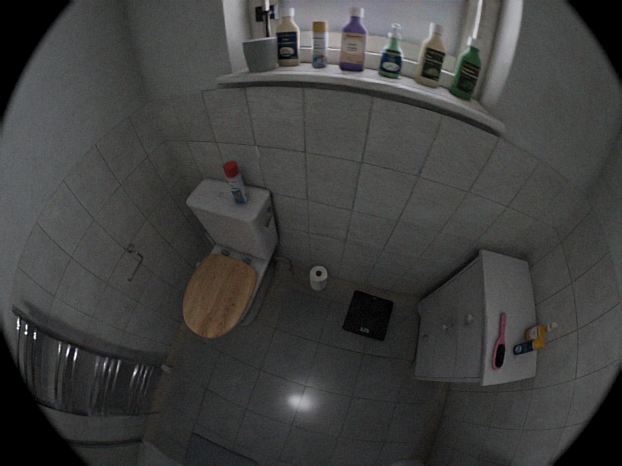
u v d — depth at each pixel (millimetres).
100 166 505
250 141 728
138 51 422
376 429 838
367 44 481
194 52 455
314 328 1270
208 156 851
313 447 770
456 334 741
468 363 565
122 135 571
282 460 694
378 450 734
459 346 680
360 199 814
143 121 657
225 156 825
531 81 249
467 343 632
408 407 913
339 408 945
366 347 1189
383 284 1373
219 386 985
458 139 491
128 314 738
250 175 882
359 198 811
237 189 777
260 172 850
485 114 388
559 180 385
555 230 523
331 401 975
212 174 949
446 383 978
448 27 352
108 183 569
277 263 1553
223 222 892
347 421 888
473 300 708
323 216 968
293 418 899
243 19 426
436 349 859
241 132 702
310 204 926
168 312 1073
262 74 472
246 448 727
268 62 474
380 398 973
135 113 595
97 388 346
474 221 700
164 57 464
